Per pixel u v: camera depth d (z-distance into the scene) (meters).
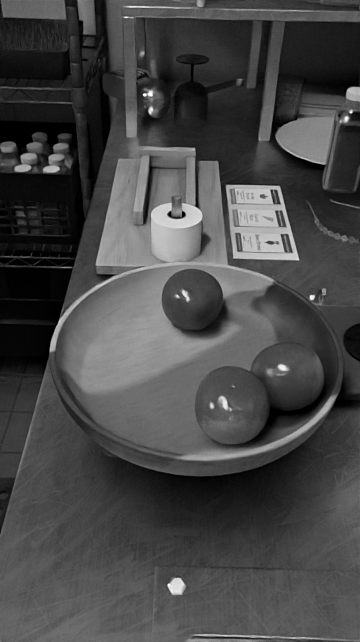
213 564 0.542
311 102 1.469
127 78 1.234
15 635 0.492
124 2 1.168
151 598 0.517
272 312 0.701
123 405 0.604
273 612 0.499
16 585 0.524
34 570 0.535
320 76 1.639
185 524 0.573
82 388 0.612
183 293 0.655
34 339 1.750
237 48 1.596
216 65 1.624
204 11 1.152
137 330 0.695
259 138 1.312
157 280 0.721
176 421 0.591
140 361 0.658
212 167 1.152
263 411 0.535
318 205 1.086
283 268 0.923
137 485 0.606
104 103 1.660
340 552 0.555
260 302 0.710
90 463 0.626
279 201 1.089
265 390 0.546
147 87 1.337
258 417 0.531
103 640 0.490
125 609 0.510
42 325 1.701
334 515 0.585
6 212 1.652
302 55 1.605
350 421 0.680
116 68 1.632
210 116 1.425
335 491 0.606
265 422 0.543
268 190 1.123
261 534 0.567
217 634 0.469
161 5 1.156
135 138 1.310
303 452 0.644
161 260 0.893
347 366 0.729
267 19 1.159
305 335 0.664
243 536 0.565
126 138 1.309
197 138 1.318
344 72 1.632
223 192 1.118
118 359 0.657
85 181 1.361
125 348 0.672
